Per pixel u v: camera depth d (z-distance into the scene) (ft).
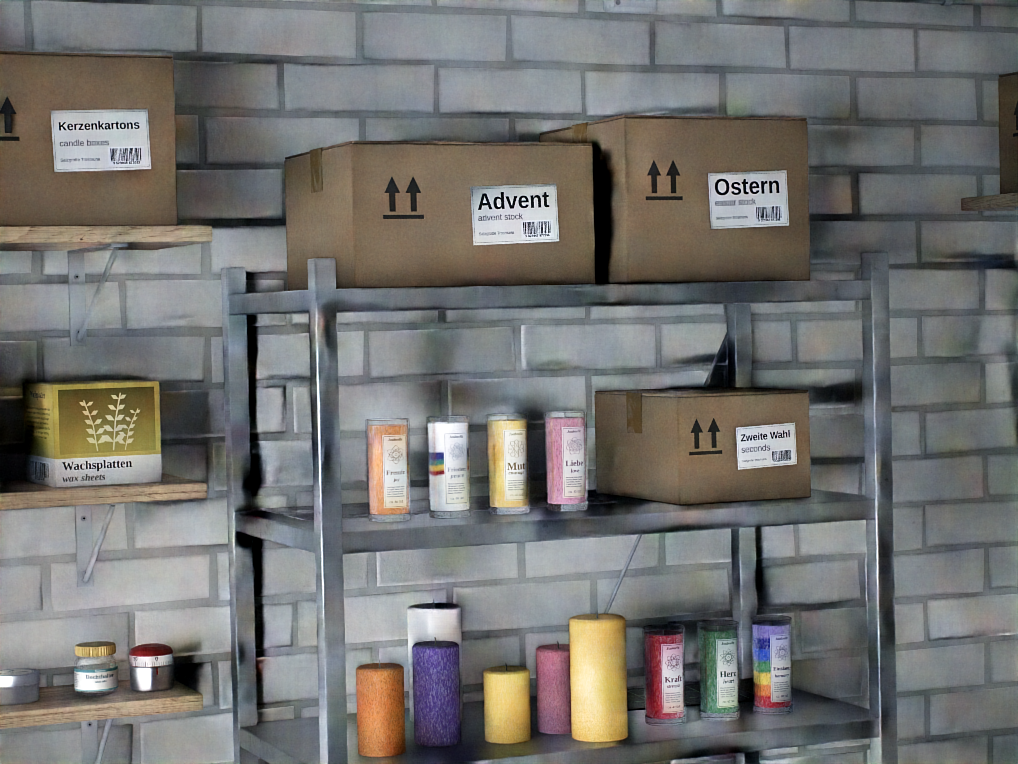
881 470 10.784
